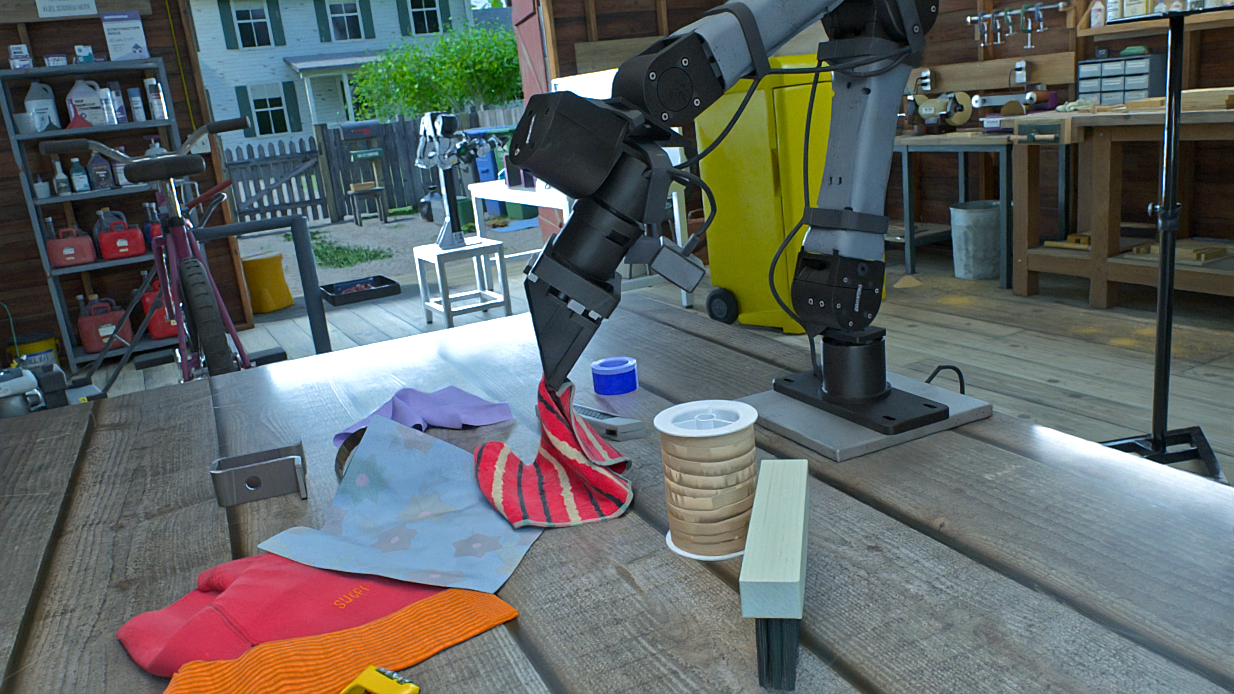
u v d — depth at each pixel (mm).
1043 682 511
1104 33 4635
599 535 744
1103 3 4742
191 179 6029
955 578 624
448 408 1035
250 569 688
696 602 631
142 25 5750
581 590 663
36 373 4130
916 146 5400
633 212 748
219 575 713
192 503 906
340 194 12780
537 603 653
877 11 828
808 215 889
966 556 650
